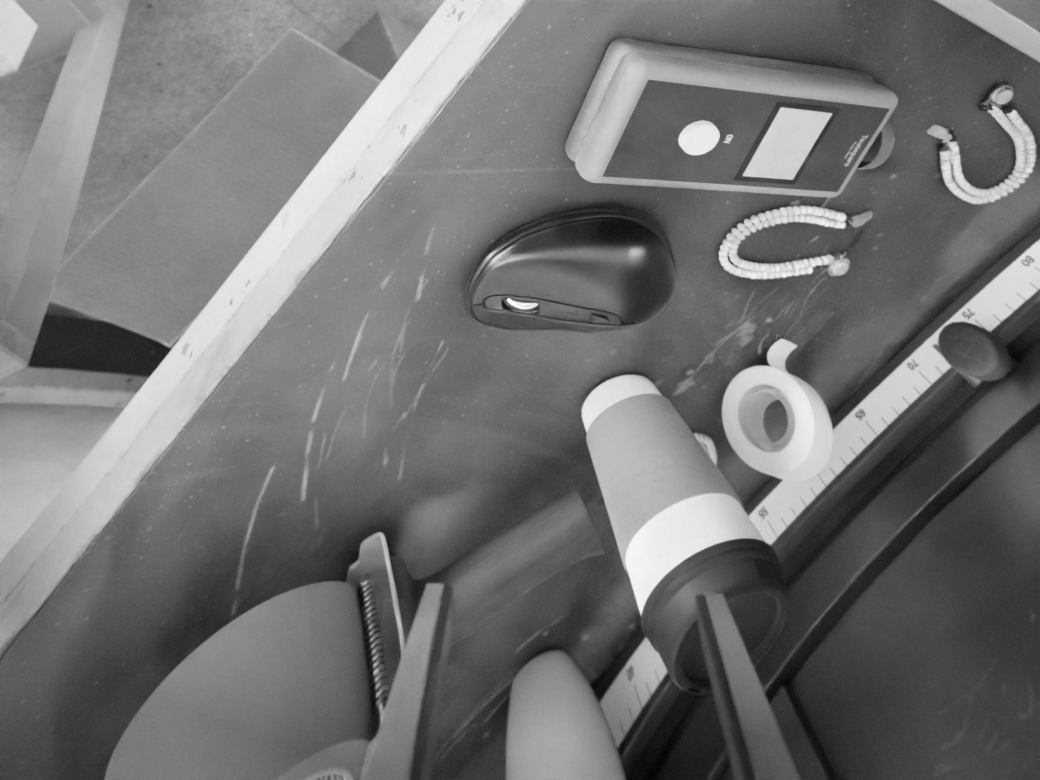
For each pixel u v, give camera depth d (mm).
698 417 485
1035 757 446
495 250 351
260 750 367
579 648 561
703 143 324
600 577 534
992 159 447
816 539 526
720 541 355
